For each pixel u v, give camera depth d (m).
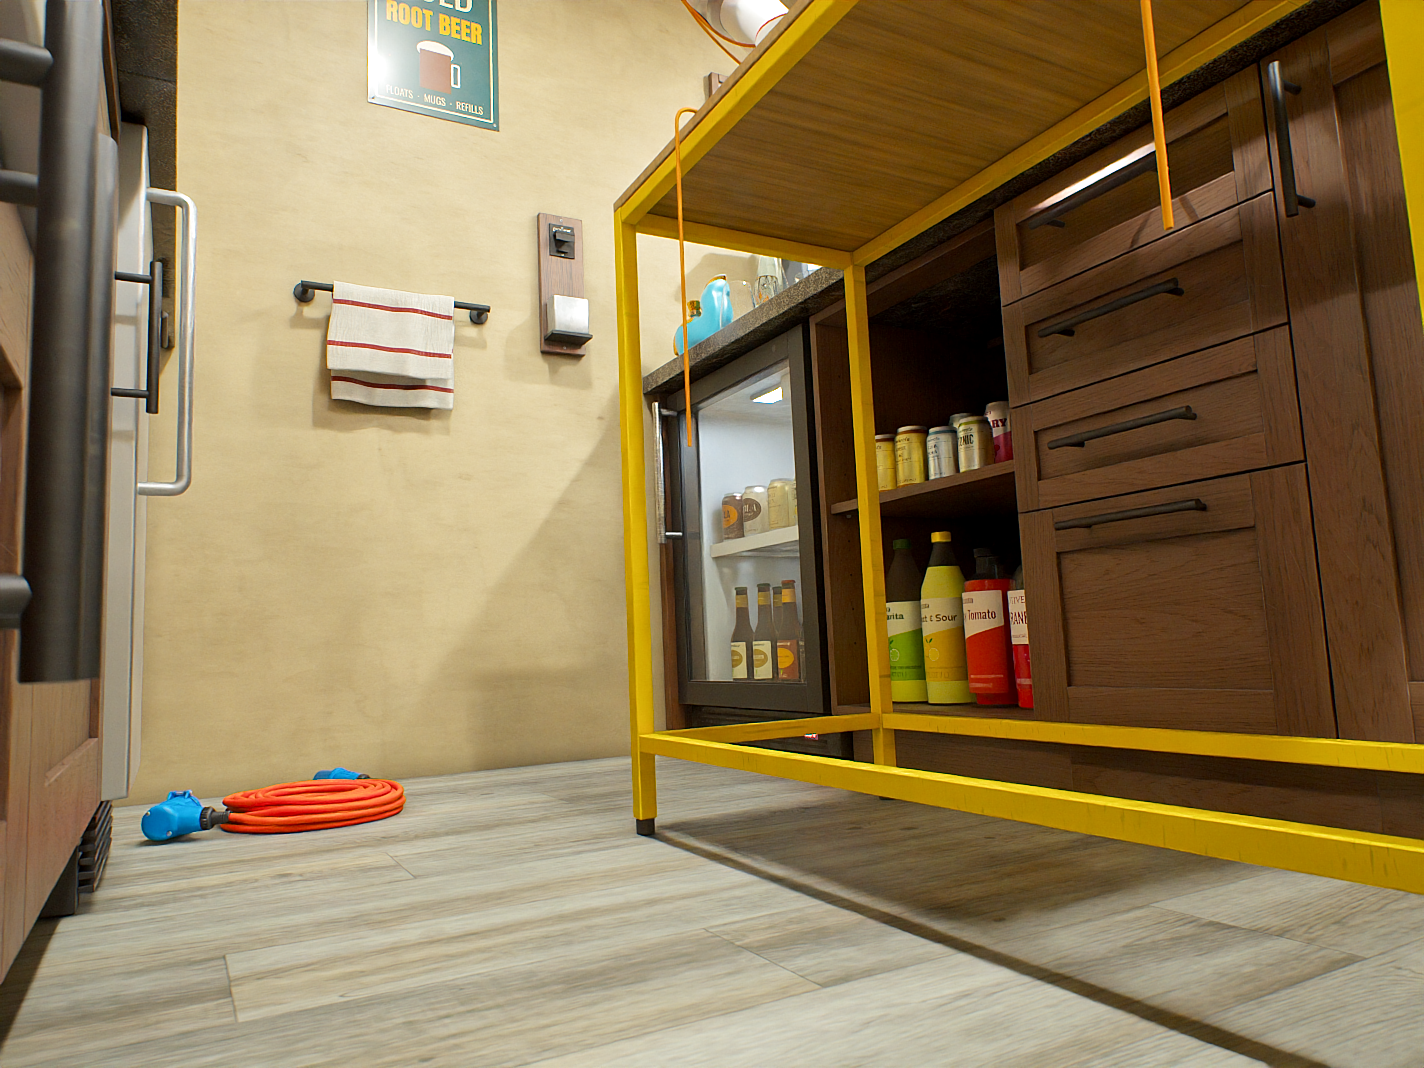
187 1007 0.700
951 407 1.989
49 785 0.569
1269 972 0.676
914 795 0.795
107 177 0.298
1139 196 1.209
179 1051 0.620
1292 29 1.024
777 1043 0.593
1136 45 1.044
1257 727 1.057
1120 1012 0.617
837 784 0.889
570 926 0.866
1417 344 0.934
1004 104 1.150
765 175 1.299
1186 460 1.137
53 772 0.623
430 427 2.115
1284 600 1.033
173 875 1.151
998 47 1.037
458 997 0.697
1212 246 1.113
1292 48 1.037
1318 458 1.005
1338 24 0.996
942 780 0.766
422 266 2.150
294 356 1.995
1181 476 1.142
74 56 0.231
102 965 0.809
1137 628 1.200
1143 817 0.604
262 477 1.937
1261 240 1.063
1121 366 1.218
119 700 1.017
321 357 2.021
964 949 0.755
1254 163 1.071
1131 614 1.207
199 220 1.939
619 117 2.446
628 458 1.330
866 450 1.527
